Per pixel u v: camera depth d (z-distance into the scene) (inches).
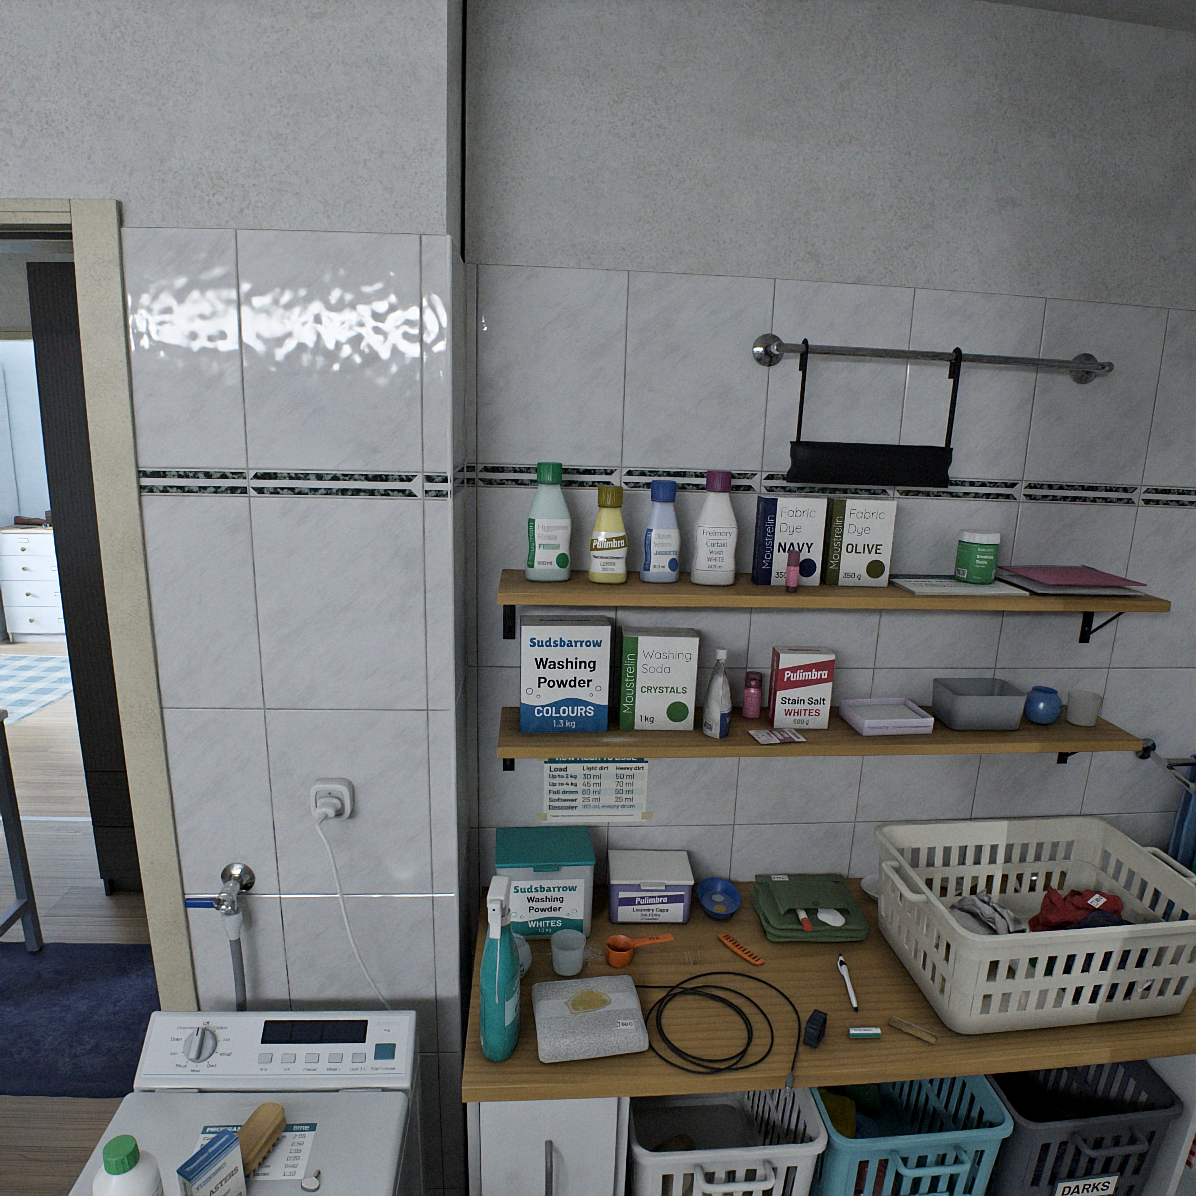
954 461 57.02
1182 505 59.28
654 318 53.05
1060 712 57.18
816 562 53.53
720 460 55.64
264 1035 45.18
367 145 41.74
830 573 54.00
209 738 48.40
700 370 54.09
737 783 61.67
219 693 47.79
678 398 54.41
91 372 42.57
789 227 52.65
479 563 55.96
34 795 140.17
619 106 50.06
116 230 41.02
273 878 50.94
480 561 55.94
